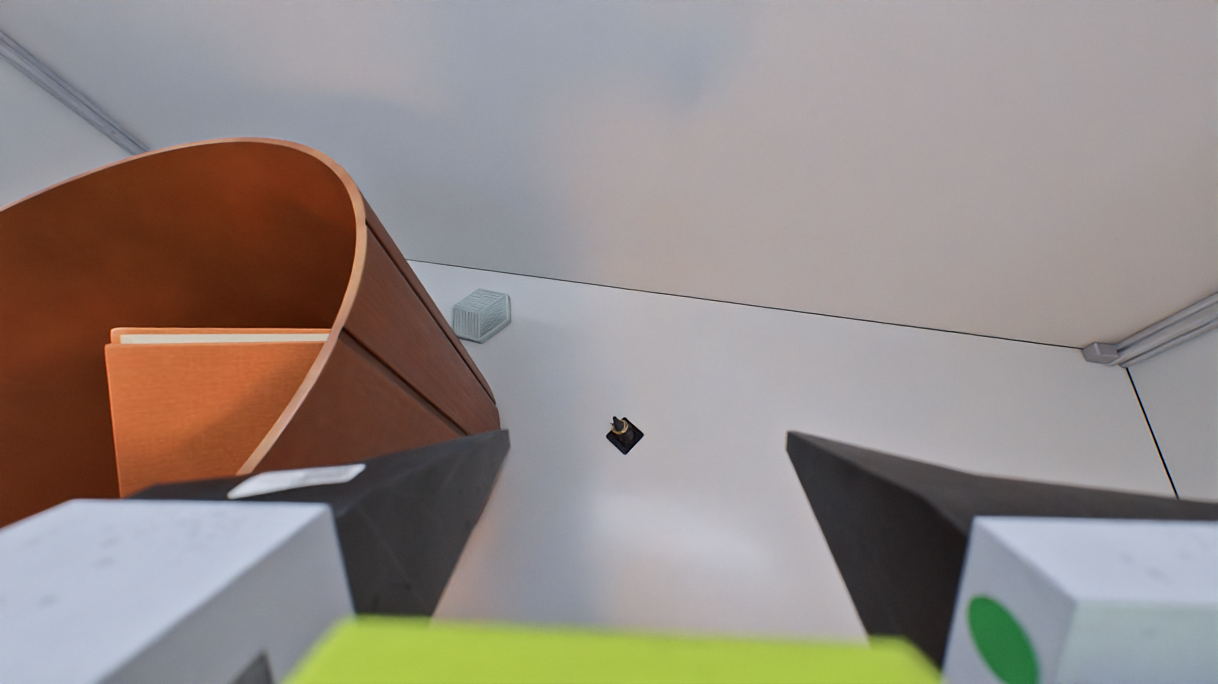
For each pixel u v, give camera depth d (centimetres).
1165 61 25.0
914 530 5.5
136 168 31.6
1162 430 41.4
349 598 5.4
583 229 52.2
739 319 55.9
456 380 32.9
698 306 58.0
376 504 5.9
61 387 34.2
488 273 66.9
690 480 45.6
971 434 44.4
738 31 29.3
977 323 48.5
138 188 32.5
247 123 51.5
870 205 38.6
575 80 35.5
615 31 31.4
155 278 36.7
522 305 62.3
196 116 52.9
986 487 5.7
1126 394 44.5
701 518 43.5
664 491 45.4
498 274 66.5
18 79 51.4
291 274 41.6
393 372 23.8
